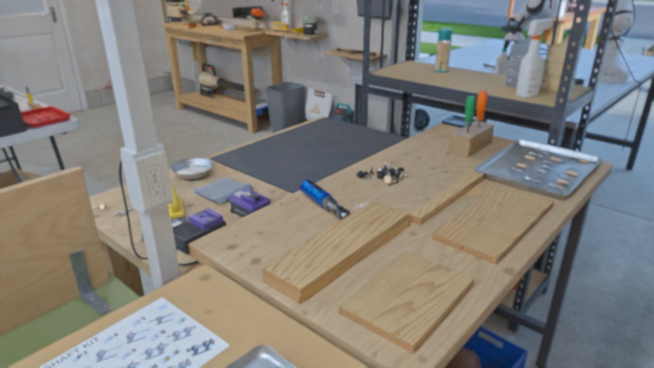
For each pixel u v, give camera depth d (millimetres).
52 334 1029
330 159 1866
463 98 1937
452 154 1663
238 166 1812
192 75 5644
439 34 2150
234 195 1492
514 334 2135
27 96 2881
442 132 1867
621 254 2690
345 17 3897
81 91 5213
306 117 4451
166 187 1042
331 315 928
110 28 871
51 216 1035
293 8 4239
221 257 1109
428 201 1302
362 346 854
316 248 1074
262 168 1793
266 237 1185
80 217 1085
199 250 1136
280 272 994
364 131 2156
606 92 2573
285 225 1237
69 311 1095
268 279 1006
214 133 4575
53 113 2665
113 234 1396
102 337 879
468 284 983
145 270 1282
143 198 1007
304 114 4597
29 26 4686
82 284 1133
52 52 4907
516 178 1475
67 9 4891
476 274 1042
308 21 3933
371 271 1055
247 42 4197
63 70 5031
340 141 2044
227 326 903
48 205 1024
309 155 1905
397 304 928
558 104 1700
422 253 1116
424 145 1743
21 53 4704
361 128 2193
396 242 1160
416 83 2059
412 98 2705
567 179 1465
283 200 1363
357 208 1316
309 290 972
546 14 2696
